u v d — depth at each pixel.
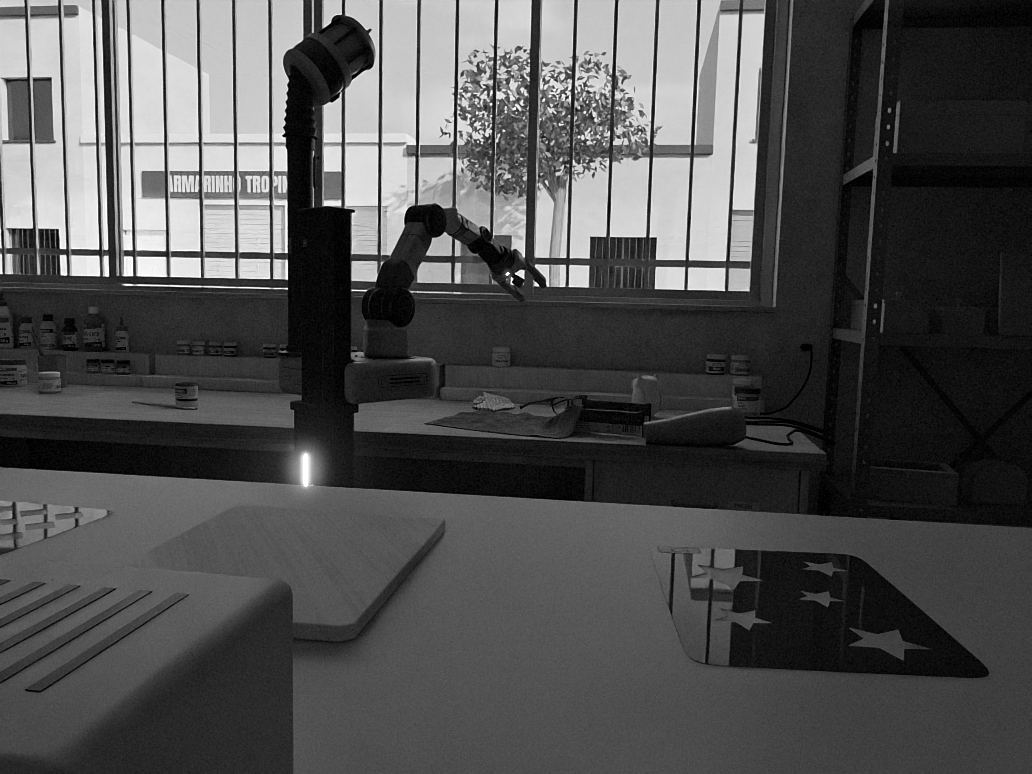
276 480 2.856
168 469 2.909
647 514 0.705
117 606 0.246
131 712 0.189
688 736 0.347
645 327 2.625
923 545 0.634
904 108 2.106
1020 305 2.208
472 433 1.963
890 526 0.687
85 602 0.249
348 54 1.715
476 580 0.531
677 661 0.419
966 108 2.089
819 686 0.396
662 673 0.405
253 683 0.248
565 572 0.551
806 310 2.551
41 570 0.276
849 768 0.326
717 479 1.914
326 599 0.467
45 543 0.585
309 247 1.609
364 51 1.725
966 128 2.094
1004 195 2.439
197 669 0.216
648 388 2.274
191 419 2.067
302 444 1.642
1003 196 2.439
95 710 0.186
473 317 2.700
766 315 2.569
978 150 2.096
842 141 2.472
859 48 2.441
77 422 2.059
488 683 0.390
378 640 0.436
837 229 2.490
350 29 1.721
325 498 0.733
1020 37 2.390
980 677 0.409
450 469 2.764
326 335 1.600
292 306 1.737
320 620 0.437
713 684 0.395
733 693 0.386
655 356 2.630
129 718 0.188
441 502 0.729
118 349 2.812
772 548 0.617
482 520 0.674
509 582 0.529
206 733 0.221
